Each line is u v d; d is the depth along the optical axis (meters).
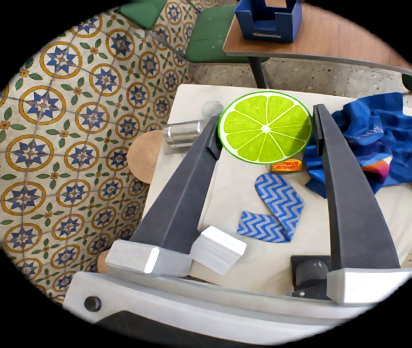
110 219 1.041
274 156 0.111
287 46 0.406
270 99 0.102
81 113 0.700
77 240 0.867
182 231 0.081
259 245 0.433
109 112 0.814
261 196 0.428
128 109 0.904
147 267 0.061
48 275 0.741
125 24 0.684
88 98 0.701
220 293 0.055
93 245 0.973
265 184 0.426
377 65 0.361
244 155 0.111
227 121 0.106
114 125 0.865
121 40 0.711
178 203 0.080
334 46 0.377
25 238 0.626
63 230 0.782
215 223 0.463
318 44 0.386
